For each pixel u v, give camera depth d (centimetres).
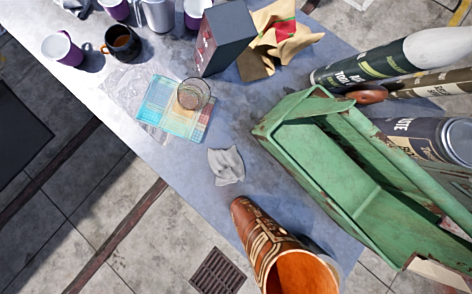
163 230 110.4
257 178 35.6
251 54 38.4
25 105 126.1
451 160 24.3
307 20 42.2
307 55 40.5
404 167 19.0
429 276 89.2
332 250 33.1
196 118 36.5
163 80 37.7
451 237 23.9
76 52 36.4
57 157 118.9
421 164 102.1
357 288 103.8
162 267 106.6
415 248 25.4
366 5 139.1
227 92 39.0
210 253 107.9
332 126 34.1
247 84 39.3
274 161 36.2
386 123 31.7
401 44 22.9
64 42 37.5
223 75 39.7
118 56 36.5
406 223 28.1
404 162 18.8
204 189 35.3
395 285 104.0
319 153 36.1
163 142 37.0
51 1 43.7
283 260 24.5
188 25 39.1
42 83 129.2
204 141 37.1
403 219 28.7
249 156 36.4
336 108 20.7
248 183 35.4
